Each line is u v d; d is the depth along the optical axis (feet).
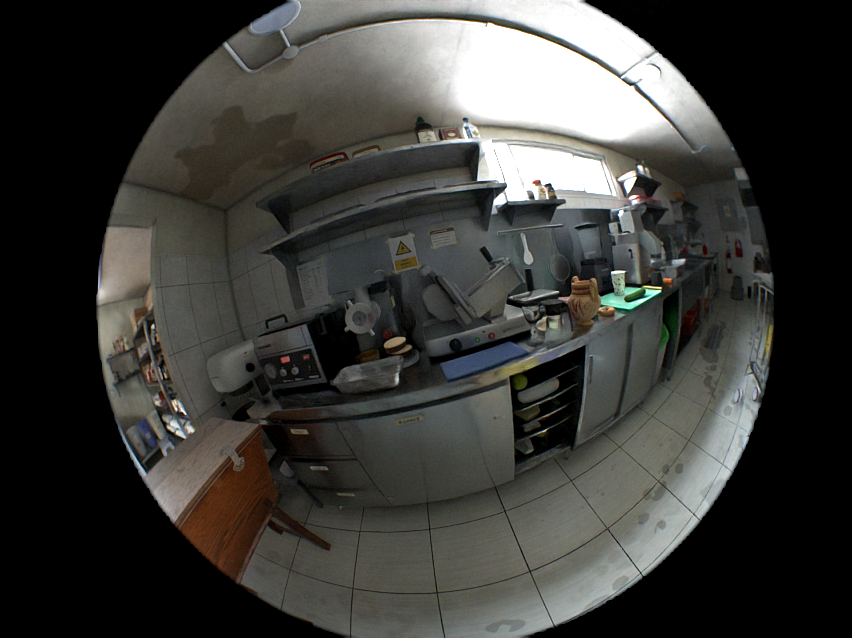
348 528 2.025
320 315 2.545
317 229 2.896
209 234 2.693
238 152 1.844
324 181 2.929
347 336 3.538
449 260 4.018
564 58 1.065
